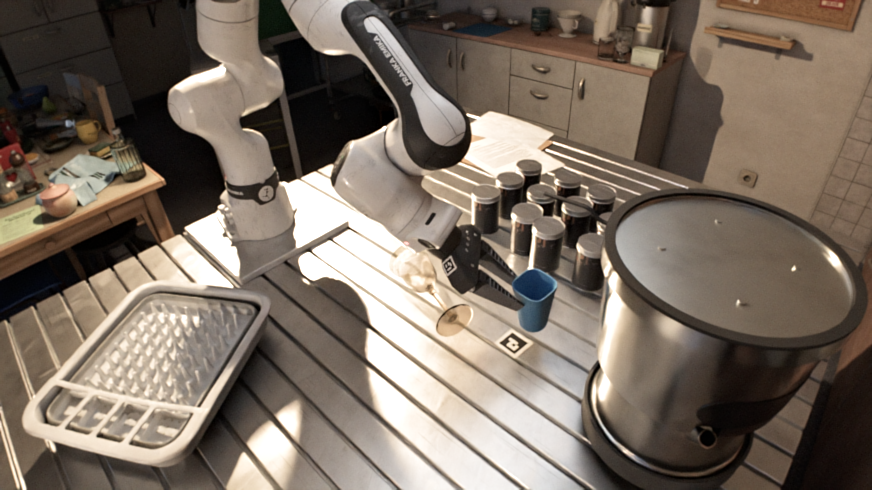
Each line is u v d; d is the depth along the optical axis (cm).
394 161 71.6
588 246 94.8
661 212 60.1
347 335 92.1
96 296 105.2
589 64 237.2
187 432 67.4
